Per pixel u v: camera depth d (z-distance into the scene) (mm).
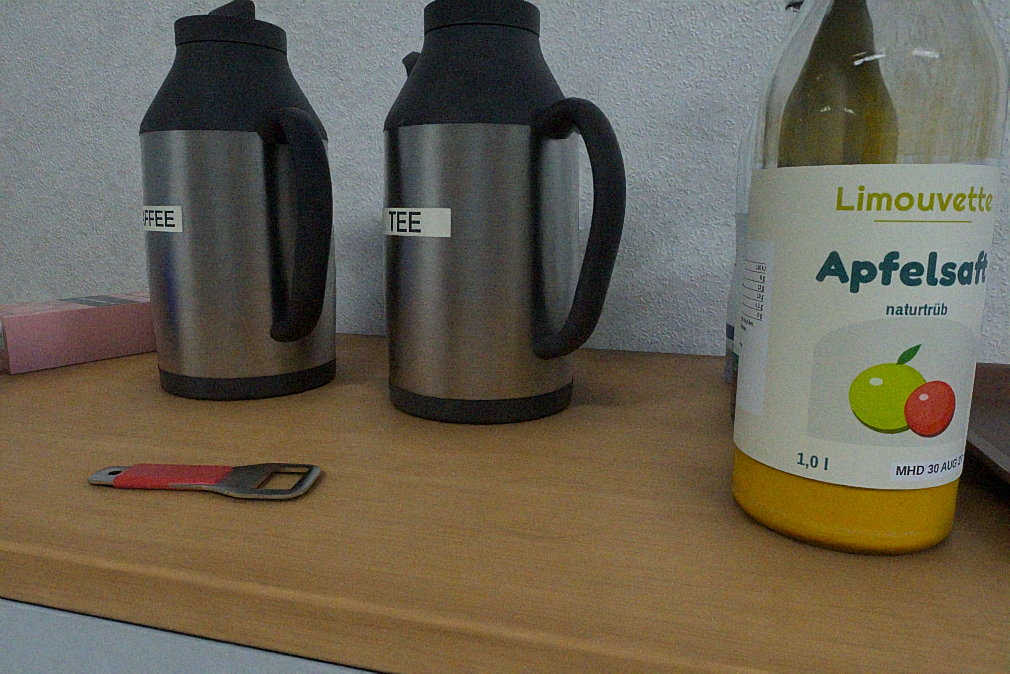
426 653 226
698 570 253
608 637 213
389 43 658
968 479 340
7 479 331
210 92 439
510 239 398
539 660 215
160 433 399
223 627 246
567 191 420
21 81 777
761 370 277
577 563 257
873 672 198
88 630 268
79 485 325
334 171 695
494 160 390
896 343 245
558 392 439
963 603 233
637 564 257
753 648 208
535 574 249
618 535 279
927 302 242
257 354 464
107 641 267
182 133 435
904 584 245
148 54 729
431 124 392
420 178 400
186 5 708
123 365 567
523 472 345
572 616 224
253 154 443
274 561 257
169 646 259
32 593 269
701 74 591
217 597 245
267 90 454
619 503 310
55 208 794
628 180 621
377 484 329
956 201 237
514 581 245
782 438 270
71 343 564
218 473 325
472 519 293
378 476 338
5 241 822
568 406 460
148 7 719
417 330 417
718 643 211
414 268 410
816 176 249
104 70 746
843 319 250
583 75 616
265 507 303
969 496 320
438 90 395
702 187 606
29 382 511
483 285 400
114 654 267
